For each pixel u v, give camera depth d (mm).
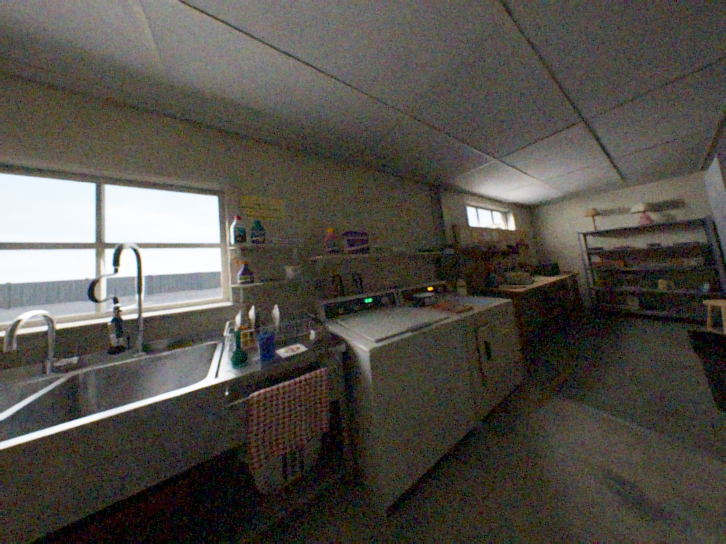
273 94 1097
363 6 749
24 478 477
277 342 1045
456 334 1186
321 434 939
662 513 793
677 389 1465
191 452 635
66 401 773
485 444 1134
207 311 1177
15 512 466
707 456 992
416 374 978
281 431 709
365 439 905
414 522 816
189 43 831
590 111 1397
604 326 2741
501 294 2249
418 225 2308
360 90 1109
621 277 3171
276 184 1498
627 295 3142
